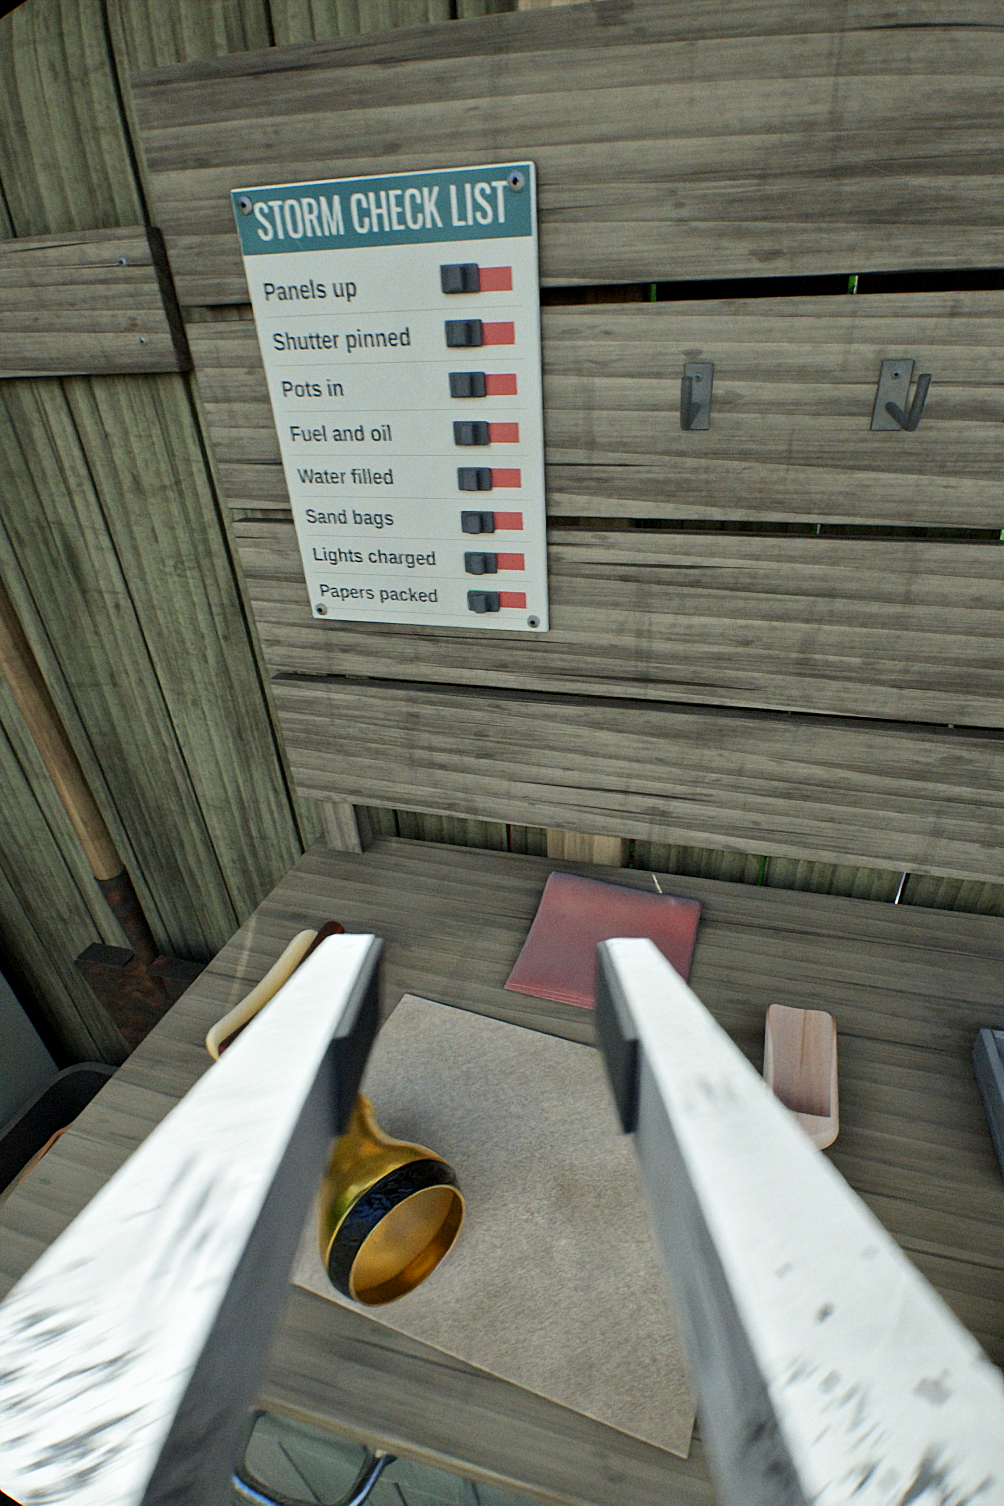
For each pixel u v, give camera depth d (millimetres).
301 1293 428
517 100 423
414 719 667
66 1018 1369
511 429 511
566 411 503
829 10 371
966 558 487
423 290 480
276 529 604
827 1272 62
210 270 513
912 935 667
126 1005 1120
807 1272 62
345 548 589
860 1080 540
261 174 475
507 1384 387
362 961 122
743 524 624
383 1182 397
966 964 634
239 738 892
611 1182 478
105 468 748
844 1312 58
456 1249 444
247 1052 92
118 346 657
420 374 507
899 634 523
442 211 454
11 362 691
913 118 384
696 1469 354
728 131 407
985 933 666
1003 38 358
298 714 698
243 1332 65
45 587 849
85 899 1153
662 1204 87
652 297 1772
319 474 562
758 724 585
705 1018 106
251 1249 66
